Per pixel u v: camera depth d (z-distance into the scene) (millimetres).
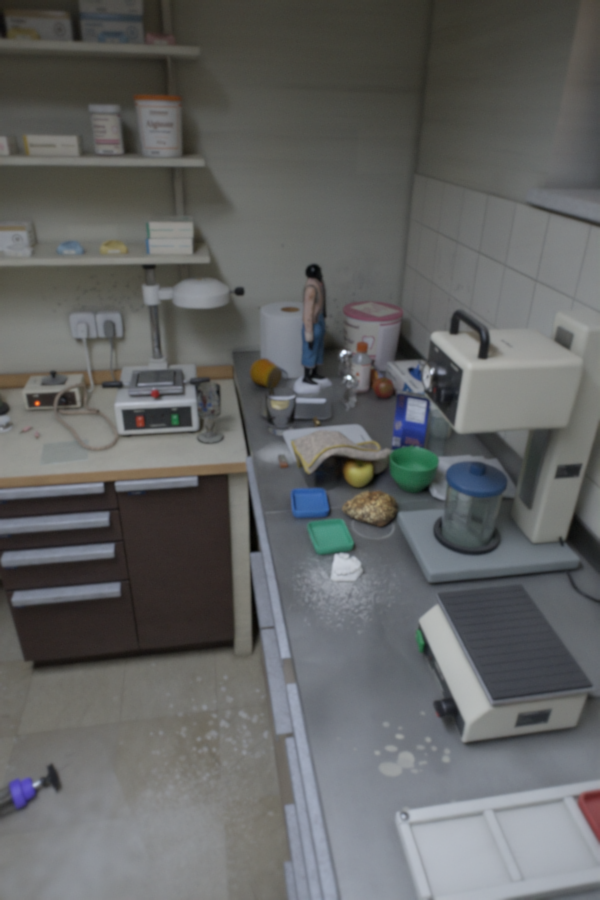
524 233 1377
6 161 1616
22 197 1870
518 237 1403
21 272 1971
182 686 2024
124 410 1784
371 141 1957
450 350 1011
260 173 1948
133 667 2088
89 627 1943
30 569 1803
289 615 1066
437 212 1854
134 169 1884
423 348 2039
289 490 1415
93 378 2162
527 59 1333
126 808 1669
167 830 1621
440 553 1170
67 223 1925
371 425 1717
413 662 980
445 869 706
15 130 1785
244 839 1605
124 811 1662
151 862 1551
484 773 818
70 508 1728
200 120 1851
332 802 779
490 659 861
